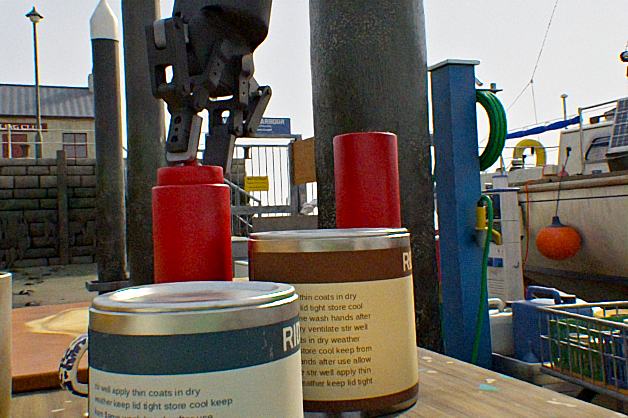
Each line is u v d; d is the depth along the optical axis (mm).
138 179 7221
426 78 2470
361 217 574
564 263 6260
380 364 426
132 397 269
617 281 5783
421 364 564
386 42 2350
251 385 274
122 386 272
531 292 2883
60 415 460
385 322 430
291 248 429
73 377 371
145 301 304
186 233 477
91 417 287
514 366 2579
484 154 2727
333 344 420
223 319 271
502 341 2909
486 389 483
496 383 498
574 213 5835
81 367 543
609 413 424
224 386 269
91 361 288
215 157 530
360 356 421
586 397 2375
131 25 7323
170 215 480
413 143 2365
